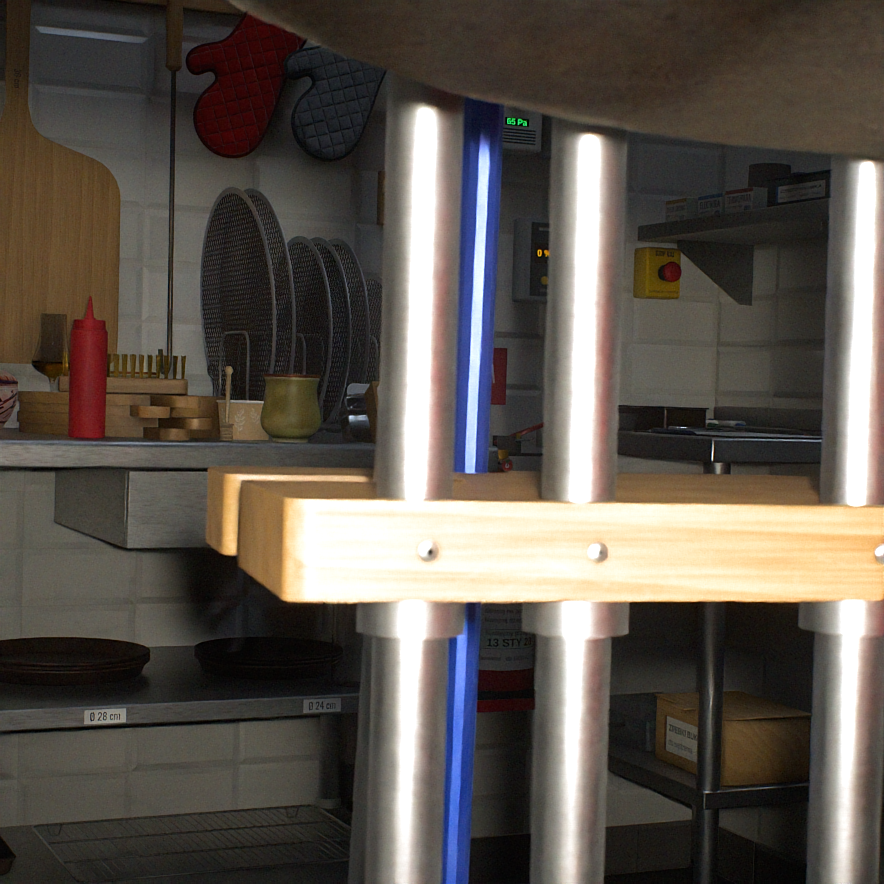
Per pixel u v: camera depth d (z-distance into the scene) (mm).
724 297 3604
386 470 505
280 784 3273
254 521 545
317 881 2739
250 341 2864
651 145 3545
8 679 2688
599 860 522
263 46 3132
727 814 3567
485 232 668
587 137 511
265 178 3217
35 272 3012
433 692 506
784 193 3092
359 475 633
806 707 3331
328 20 335
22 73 2991
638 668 3579
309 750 3294
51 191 3017
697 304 3603
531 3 315
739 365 3551
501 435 3334
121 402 2673
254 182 3208
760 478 702
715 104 417
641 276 3507
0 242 2986
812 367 3329
